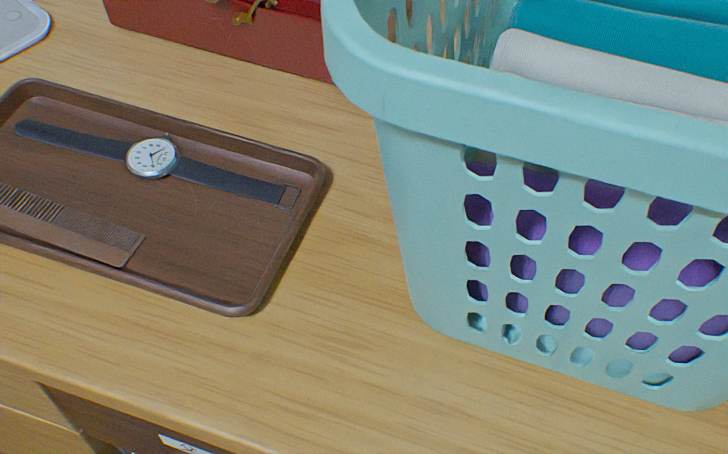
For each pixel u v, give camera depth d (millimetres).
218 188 516
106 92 575
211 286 474
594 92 399
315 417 430
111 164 530
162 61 595
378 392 439
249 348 454
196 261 484
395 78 254
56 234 492
